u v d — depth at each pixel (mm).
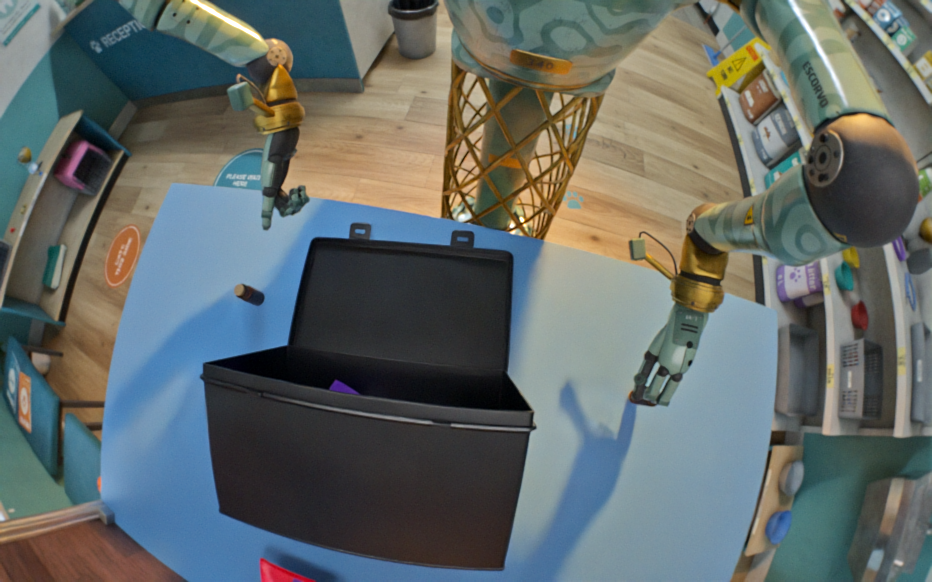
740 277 1238
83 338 1117
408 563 229
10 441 483
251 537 362
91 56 897
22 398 597
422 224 484
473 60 312
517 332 447
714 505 375
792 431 1003
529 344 443
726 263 268
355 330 435
